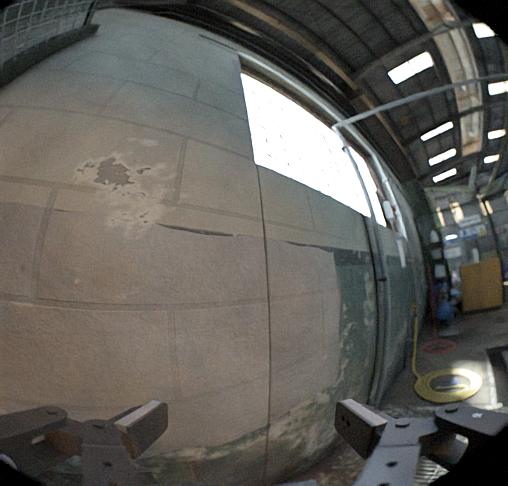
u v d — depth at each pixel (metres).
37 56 0.152
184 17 0.668
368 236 0.794
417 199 3.283
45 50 0.158
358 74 4.219
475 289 1.424
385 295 0.715
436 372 0.662
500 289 1.046
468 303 1.462
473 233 1.760
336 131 1.035
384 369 0.583
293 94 1.193
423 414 0.335
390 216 1.158
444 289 1.682
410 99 0.650
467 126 5.467
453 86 0.394
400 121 6.353
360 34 2.487
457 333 1.081
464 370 0.480
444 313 1.464
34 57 0.146
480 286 1.362
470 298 1.457
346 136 1.637
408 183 3.466
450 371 0.574
